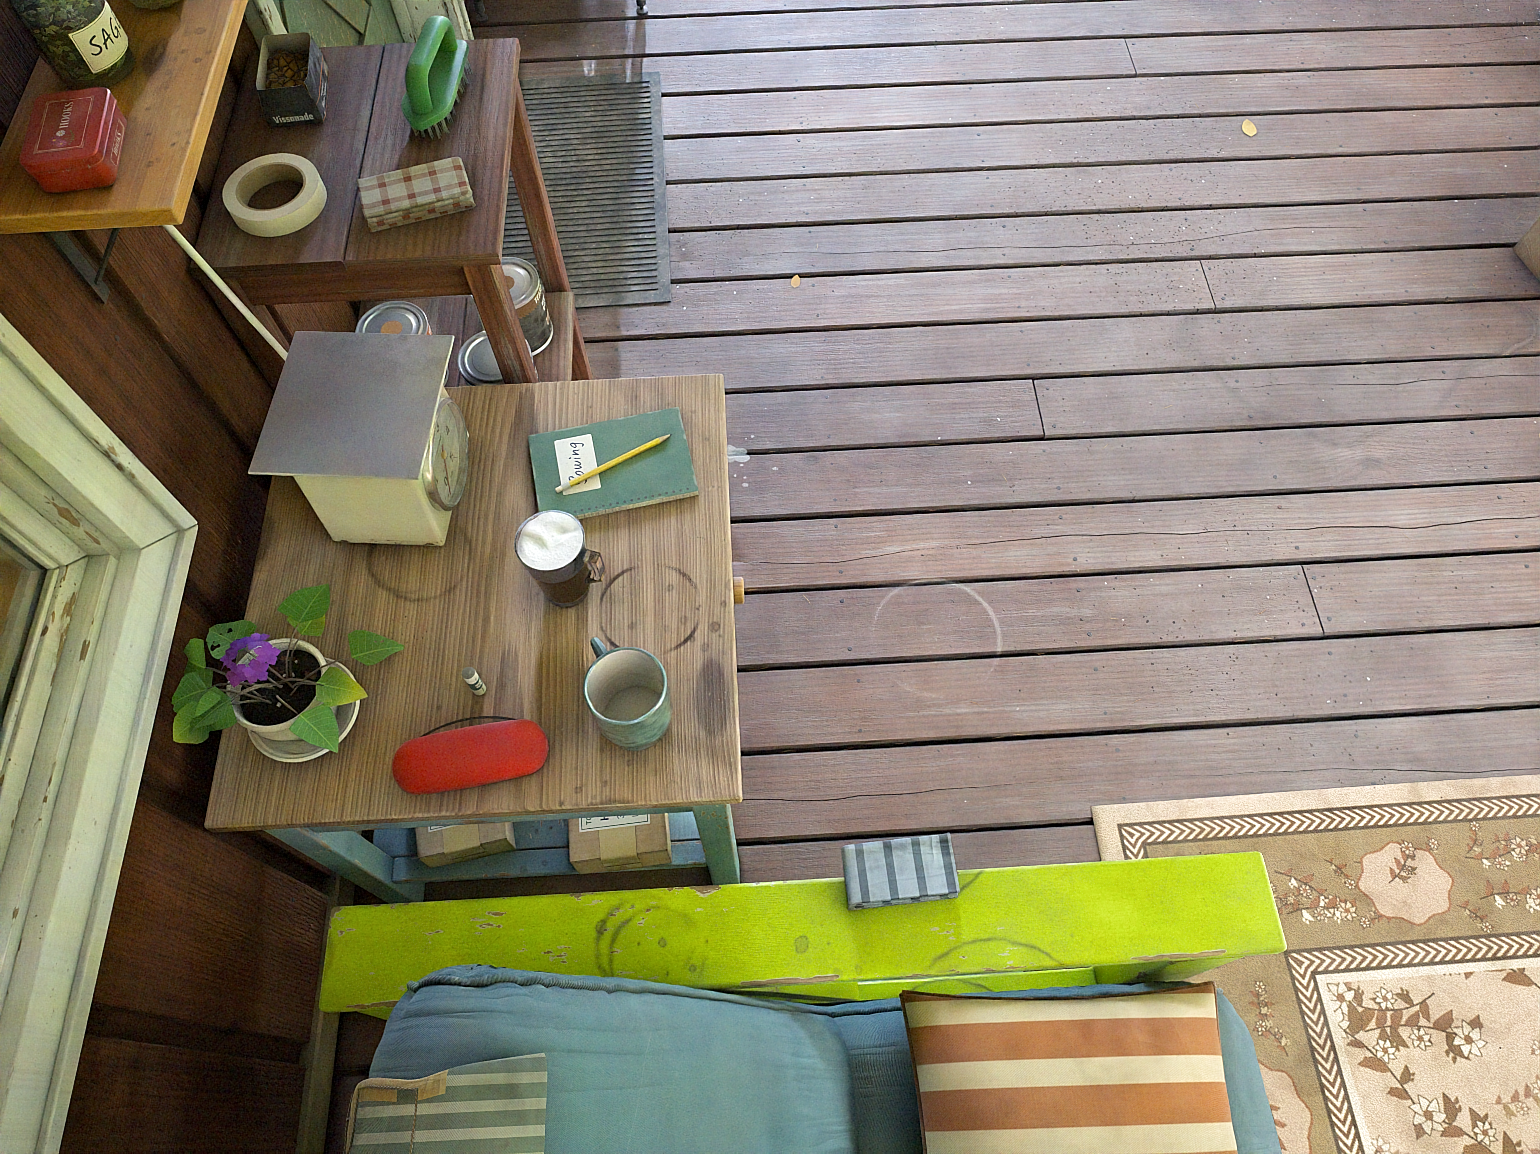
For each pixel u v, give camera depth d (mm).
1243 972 1531
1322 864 1604
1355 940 1551
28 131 856
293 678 1054
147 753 1079
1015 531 1891
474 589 1211
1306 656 1774
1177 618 1809
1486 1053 1477
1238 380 2048
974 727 1718
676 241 2229
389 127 1316
